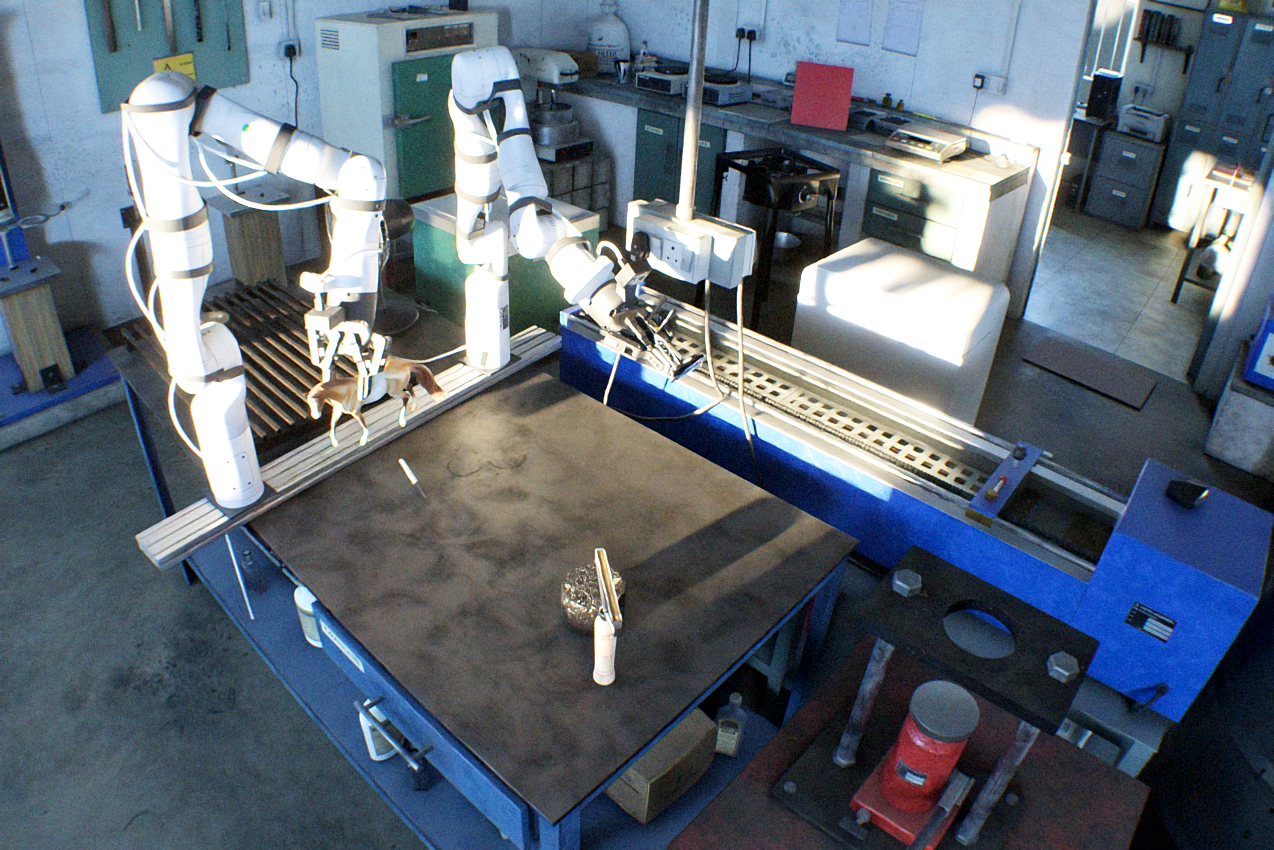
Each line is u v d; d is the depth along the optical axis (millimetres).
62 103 3072
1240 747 1277
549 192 4515
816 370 1959
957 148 3682
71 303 3446
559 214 1403
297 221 4234
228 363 1281
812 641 1616
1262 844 1238
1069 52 3512
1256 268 3254
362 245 1194
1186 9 5448
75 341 3367
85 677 1983
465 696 1134
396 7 4137
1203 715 1426
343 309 1194
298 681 1817
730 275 1515
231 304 2105
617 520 1485
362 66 3605
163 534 1328
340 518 1447
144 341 1976
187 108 1038
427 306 2619
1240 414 3025
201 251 1156
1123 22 11815
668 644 1239
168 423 1669
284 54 3743
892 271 2362
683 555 1413
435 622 1252
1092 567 1344
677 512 1512
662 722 1114
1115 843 1106
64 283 3386
